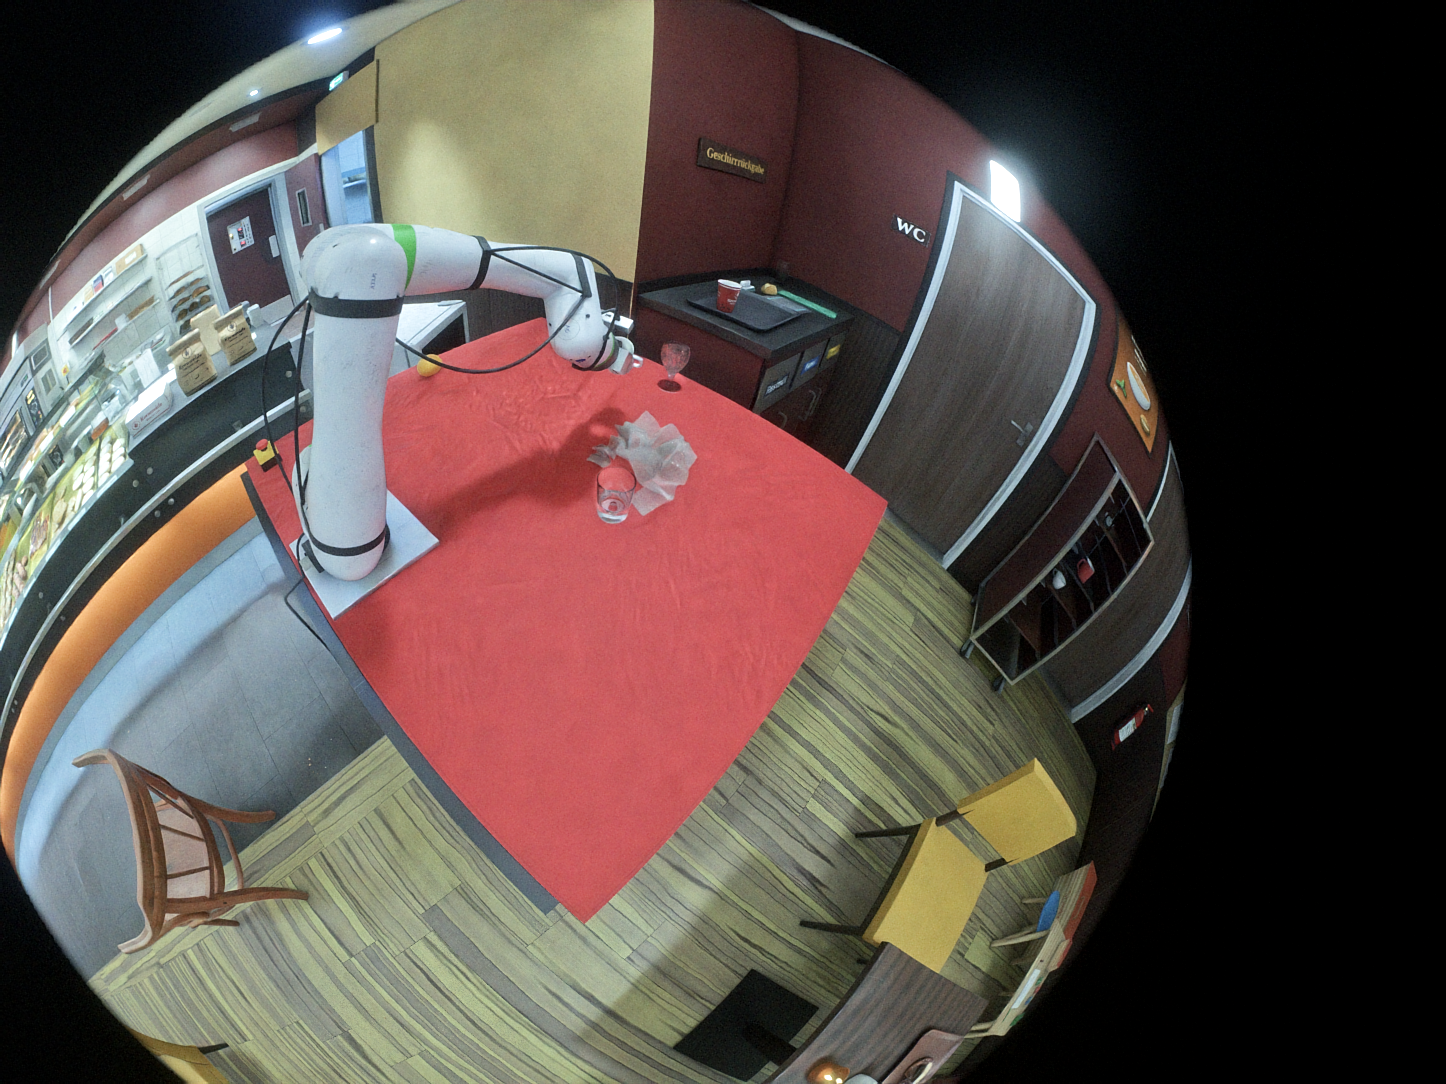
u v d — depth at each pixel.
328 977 0.905
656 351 1.425
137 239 1.111
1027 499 1.277
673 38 0.356
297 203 2.214
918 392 1.611
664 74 0.531
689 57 0.459
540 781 0.636
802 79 0.559
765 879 1.172
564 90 0.709
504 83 0.751
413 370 1.317
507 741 0.670
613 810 0.613
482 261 0.530
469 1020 0.889
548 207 1.206
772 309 1.343
